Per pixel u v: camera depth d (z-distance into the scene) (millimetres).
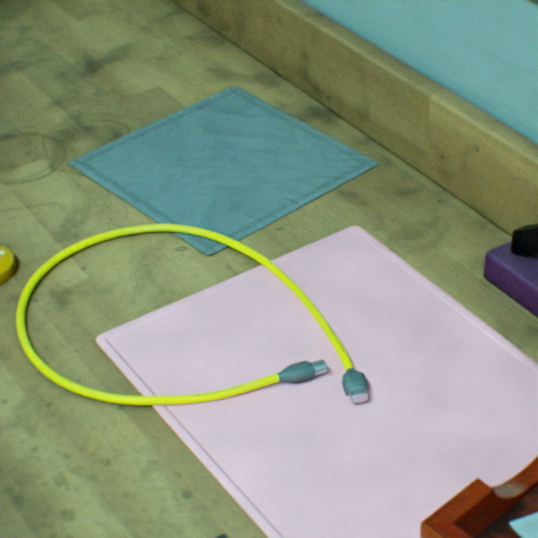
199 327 757
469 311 766
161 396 699
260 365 728
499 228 841
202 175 896
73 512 639
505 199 821
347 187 883
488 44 809
